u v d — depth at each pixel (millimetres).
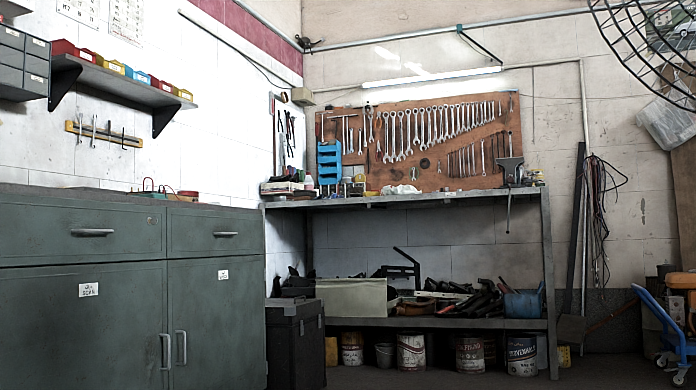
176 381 1830
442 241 3730
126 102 2328
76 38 2076
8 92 1689
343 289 3168
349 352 3242
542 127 3562
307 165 4113
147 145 2445
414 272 3687
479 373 2948
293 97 3937
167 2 2631
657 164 3313
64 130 2002
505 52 3678
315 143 4104
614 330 3320
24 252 1309
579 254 3430
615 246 3361
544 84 3577
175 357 1834
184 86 2733
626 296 3312
